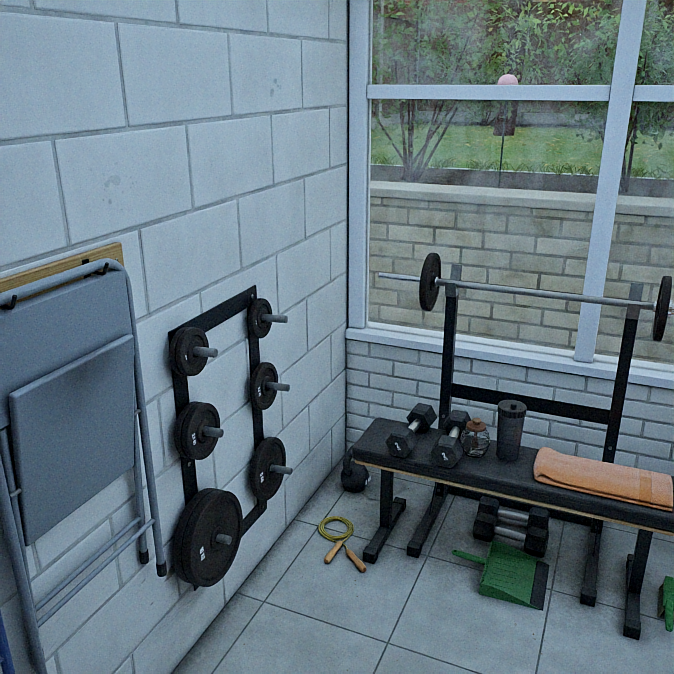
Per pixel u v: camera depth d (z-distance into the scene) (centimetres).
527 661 206.3
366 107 262.2
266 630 218.3
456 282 246.7
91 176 143.4
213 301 194.2
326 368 281.3
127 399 155.0
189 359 176.2
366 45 253.3
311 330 261.3
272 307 228.7
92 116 141.2
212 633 217.2
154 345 171.8
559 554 252.1
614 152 231.4
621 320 395.8
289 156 224.3
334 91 249.5
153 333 170.7
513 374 271.0
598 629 218.1
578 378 260.7
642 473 219.7
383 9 904.7
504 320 424.8
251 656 208.5
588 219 384.5
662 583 237.6
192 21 167.2
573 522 269.3
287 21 210.4
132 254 159.1
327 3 233.8
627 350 229.1
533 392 270.1
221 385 205.1
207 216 185.3
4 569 136.8
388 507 257.0
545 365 262.8
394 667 204.5
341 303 286.3
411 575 241.9
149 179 160.8
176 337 174.4
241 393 217.2
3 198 124.0
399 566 246.3
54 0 128.2
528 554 252.2
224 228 194.1
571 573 242.5
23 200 128.2
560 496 214.0
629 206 371.9
